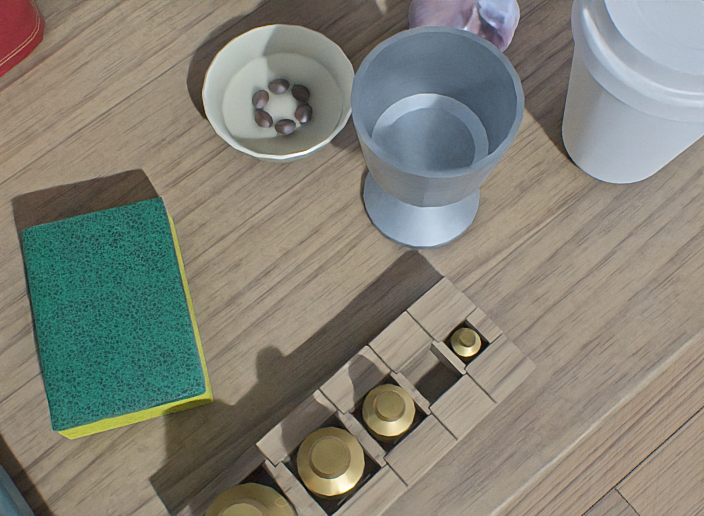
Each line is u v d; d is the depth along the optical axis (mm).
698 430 1260
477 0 441
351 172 463
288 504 359
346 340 433
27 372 432
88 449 419
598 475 1242
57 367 399
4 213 461
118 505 410
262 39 470
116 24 498
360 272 445
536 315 435
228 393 426
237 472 388
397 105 411
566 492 1235
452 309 410
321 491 370
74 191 464
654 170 437
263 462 390
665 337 430
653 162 418
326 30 493
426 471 394
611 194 455
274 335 435
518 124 359
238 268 447
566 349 429
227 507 338
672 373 1287
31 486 414
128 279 413
